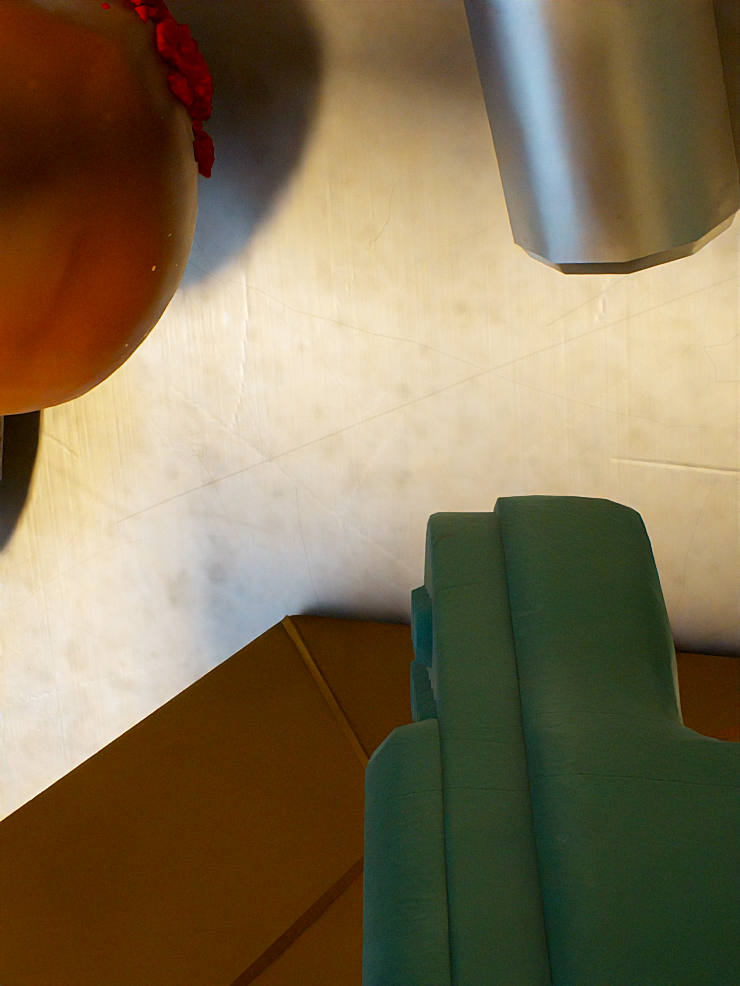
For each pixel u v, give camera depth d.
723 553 0.212
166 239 0.189
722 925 0.070
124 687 0.256
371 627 0.231
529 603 0.090
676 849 0.073
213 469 0.238
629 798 0.076
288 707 0.213
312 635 0.231
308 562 0.237
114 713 0.259
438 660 0.087
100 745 0.262
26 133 0.180
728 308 0.203
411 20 0.207
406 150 0.213
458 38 0.206
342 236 0.220
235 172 0.223
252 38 0.216
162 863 0.184
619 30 0.175
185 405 0.237
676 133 0.181
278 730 0.208
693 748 0.079
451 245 0.214
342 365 0.225
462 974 0.069
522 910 0.071
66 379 0.198
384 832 0.077
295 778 0.197
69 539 0.252
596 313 0.209
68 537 0.252
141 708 0.256
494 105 0.186
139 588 0.250
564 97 0.179
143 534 0.246
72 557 0.253
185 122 0.190
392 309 0.220
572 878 0.072
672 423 0.210
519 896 0.072
